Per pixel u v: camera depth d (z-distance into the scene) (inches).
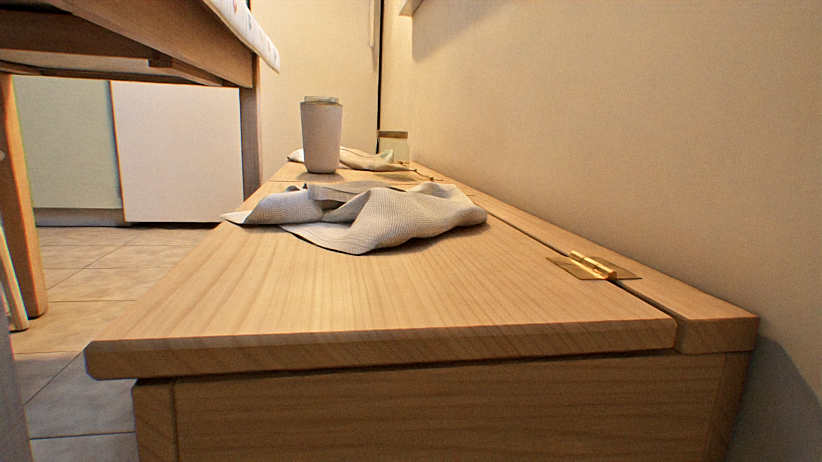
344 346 7.99
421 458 8.90
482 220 17.36
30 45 28.34
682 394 9.77
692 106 11.65
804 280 8.88
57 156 76.09
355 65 80.61
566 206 17.83
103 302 49.34
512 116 23.15
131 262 63.02
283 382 7.94
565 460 9.61
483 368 8.67
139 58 29.65
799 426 8.96
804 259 8.89
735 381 9.97
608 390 9.36
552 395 9.12
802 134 8.94
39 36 28.31
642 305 10.01
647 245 13.27
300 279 10.61
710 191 11.09
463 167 31.60
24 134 74.40
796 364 9.03
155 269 60.68
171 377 7.81
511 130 23.27
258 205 15.38
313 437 8.33
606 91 15.28
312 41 78.32
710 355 9.66
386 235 13.29
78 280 55.33
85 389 33.61
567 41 17.82
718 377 9.84
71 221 81.24
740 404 10.25
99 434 29.07
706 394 9.90
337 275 11.01
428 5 43.18
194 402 7.72
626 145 14.24
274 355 7.78
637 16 13.76
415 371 8.42
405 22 56.40
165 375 7.58
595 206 15.88
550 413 9.22
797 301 9.01
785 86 9.27
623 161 14.38
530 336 8.67
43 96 73.58
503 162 24.32
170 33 20.82
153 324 7.96
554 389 9.09
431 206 16.26
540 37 20.11
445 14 36.77
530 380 8.92
